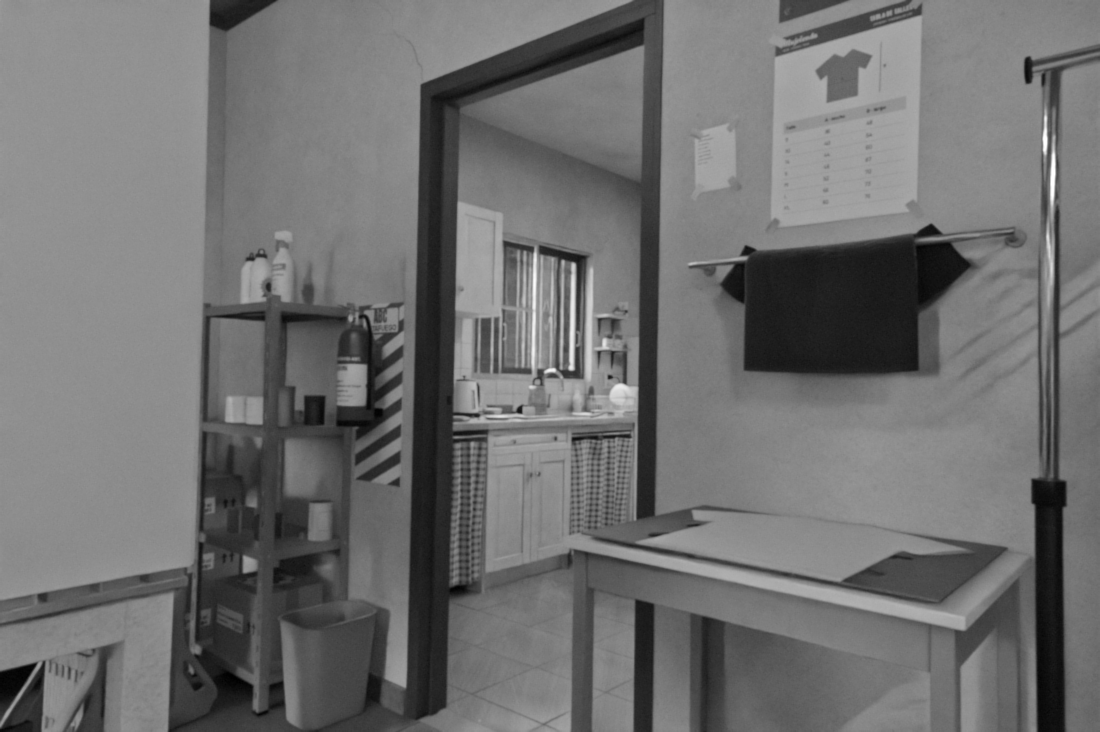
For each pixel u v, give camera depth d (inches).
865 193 59.72
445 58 94.12
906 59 58.08
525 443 159.20
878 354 54.79
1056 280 40.24
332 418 108.23
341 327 107.46
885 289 54.46
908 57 57.99
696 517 59.61
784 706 62.92
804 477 62.33
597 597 148.69
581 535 54.58
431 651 95.21
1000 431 53.25
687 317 70.08
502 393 185.92
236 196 129.33
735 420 66.57
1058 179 40.38
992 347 53.74
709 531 54.06
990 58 54.45
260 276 104.71
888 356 54.29
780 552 47.60
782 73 64.62
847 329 55.78
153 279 30.83
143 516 30.54
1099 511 49.52
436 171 96.21
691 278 69.92
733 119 67.50
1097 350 49.83
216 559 120.09
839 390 60.67
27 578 27.54
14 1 27.31
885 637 40.13
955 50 55.95
